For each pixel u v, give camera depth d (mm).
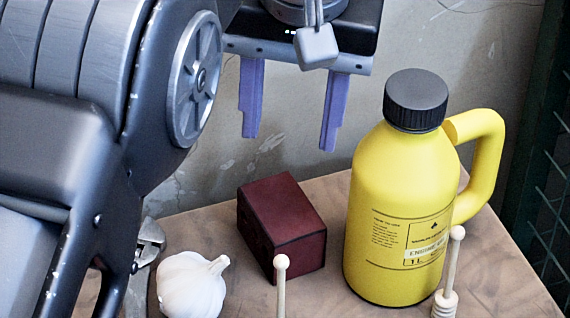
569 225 1358
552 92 1164
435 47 1149
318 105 1140
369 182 962
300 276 1068
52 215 427
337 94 919
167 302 992
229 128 1114
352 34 854
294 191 1070
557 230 1438
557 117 1179
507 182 1278
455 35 1149
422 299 1047
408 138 939
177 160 483
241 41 877
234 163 1147
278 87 1104
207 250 1084
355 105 1159
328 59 785
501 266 1086
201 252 1082
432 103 920
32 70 441
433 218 974
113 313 463
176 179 1131
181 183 1137
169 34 446
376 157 957
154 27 440
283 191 1069
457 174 974
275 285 1059
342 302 1049
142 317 1014
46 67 439
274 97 1110
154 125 450
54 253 414
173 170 486
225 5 537
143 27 442
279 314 979
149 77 440
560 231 1442
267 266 1056
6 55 442
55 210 427
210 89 496
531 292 1066
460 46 1162
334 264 1079
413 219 967
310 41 783
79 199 422
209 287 997
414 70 946
